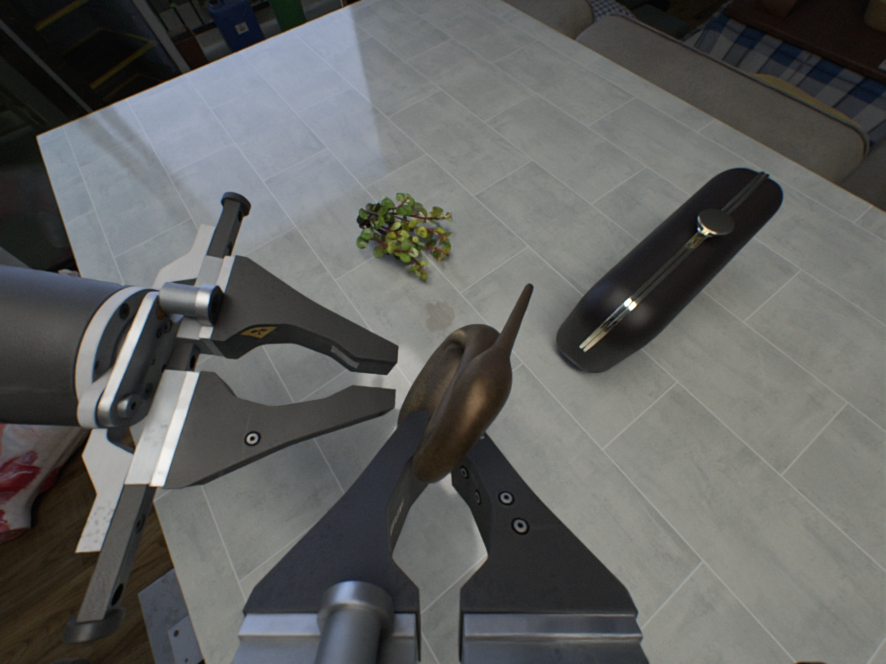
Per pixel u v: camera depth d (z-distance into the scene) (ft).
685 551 0.769
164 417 0.368
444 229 1.192
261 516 0.845
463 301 1.068
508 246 1.147
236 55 1.734
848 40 3.819
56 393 0.319
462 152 1.349
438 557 0.790
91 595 0.312
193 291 0.389
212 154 1.424
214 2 6.057
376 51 1.682
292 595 0.247
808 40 3.857
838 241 1.087
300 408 0.416
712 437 0.866
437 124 1.428
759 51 4.178
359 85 1.571
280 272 1.152
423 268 1.128
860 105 3.781
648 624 0.720
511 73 1.548
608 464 0.853
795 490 0.808
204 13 11.209
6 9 2.682
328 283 1.123
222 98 1.586
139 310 0.358
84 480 3.489
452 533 0.808
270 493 0.866
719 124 1.339
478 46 1.653
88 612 0.307
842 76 3.785
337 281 1.125
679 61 2.024
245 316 0.432
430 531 0.812
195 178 1.369
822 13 4.061
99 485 0.340
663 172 1.249
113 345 0.348
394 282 1.111
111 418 0.323
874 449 0.835
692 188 1.210
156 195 1.340
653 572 0.757
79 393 0.324
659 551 0.772
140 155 1.446
